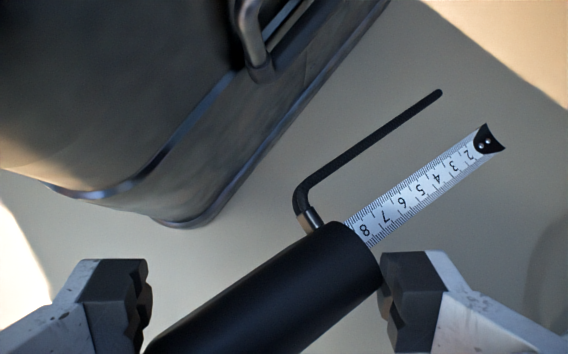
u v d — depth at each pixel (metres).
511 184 0.341
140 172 0.178
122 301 0.085
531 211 0.337
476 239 0.333
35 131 0.107
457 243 0.333
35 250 0.338
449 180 0.169
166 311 0.327
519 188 0.341
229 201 0.343
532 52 0.363
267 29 0.190
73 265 0.335
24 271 0.335
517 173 0.343
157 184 0.195
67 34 0.093
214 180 0.278
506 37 0.366
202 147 0.212
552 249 0.331
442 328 0.090
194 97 0.175
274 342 0.088
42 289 0.332
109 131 0.137
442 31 0.368
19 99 0.094
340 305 0.096
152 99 0.147
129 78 0.124
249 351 0.086
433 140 0.349
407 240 0.334
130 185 0.178
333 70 0.353
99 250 0.337
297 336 0.091
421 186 0.166
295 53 0.195
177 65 0.146
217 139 0.223
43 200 0.346
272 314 0.090
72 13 0.091
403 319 0.091
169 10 0.119
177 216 0.283
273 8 0.183
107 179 0.165
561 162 0.344
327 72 0.341
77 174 0.149
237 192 0.344
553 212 0.336
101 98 0.119
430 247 0.333
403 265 0.096
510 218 0.336
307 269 0.096
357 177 0.345
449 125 0.352
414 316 0.090
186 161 0.205
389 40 0.367
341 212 0.339
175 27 0.126
